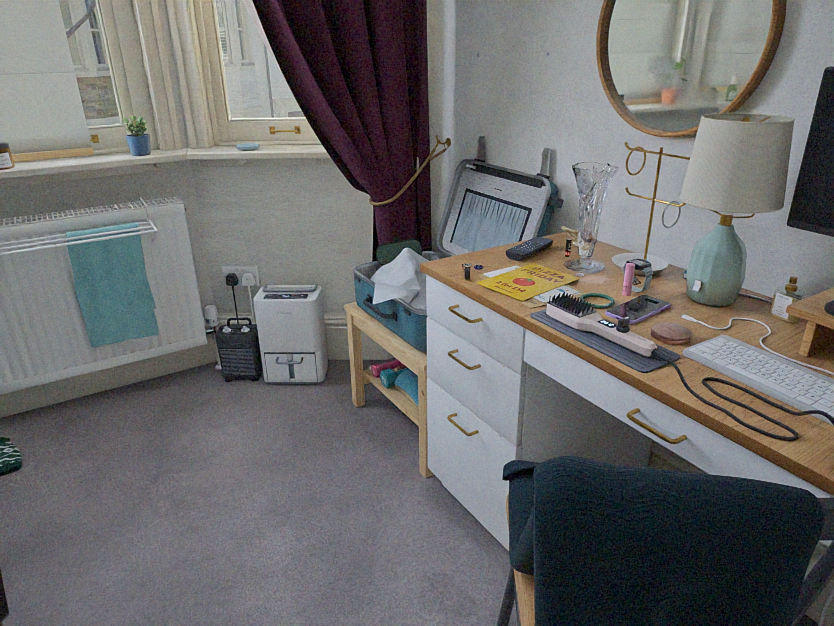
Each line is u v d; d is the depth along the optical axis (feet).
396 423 7.351
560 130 6.011
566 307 4.041
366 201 7.947
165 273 7.661
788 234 4.360
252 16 6.136
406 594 5.078
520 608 3.241
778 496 2.215
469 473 5.452
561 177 6.145
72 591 5.156
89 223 7.009
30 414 7.649
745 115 4.160
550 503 2.263
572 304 4.085
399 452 6.832
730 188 3.860
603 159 5.635
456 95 7.322
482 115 6.989
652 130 5.007
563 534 2.236
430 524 5.808
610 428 5.323
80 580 5.261
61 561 5.458
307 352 8.449
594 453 5.327
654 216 5.298
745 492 2.220
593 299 4.487
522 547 2.934
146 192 7.638
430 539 5.634
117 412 7.662
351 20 6.282
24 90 6.698
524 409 4.614
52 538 5.715
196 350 8.633
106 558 5.482
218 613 4.935
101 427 7.366
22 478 6.517
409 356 6.043
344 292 8.487
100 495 6.252
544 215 6.119
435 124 7.840
